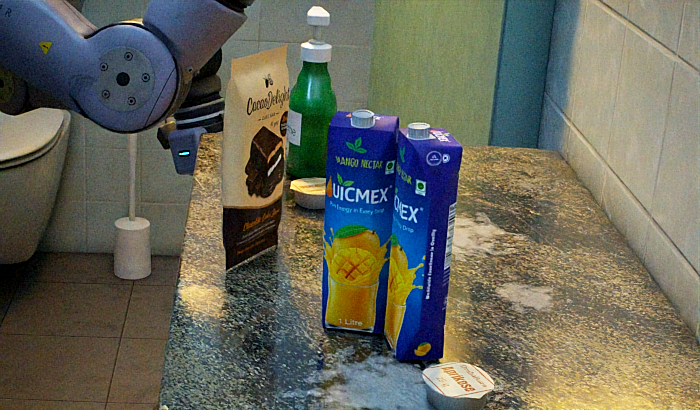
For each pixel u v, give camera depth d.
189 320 0.872
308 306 0.912
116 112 0.960
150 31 0.951
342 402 0.781
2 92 1.500
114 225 2.955
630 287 1.003
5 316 2.731
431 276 0.812
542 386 0.826
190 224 1.047
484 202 1.167
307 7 2.899
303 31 2.925
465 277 0.991
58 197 3.039
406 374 0.825
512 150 1.338
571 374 0.846
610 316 0.944
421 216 0.794
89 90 0.954
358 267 0.850
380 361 0.839
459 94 1.605
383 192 0.827
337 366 0.827
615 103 1.155
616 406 0.808
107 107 0.958
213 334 0.855
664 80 1.015
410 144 0.782
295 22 2.912
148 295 2.907
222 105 1.370
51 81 0.957
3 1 0.935
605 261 1.052
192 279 0.939
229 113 0.909
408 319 0.828
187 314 0.881
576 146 1.293
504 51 1.411
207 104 1.352
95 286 2.928
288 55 2.947
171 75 0.955
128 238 2.935
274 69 0.935
